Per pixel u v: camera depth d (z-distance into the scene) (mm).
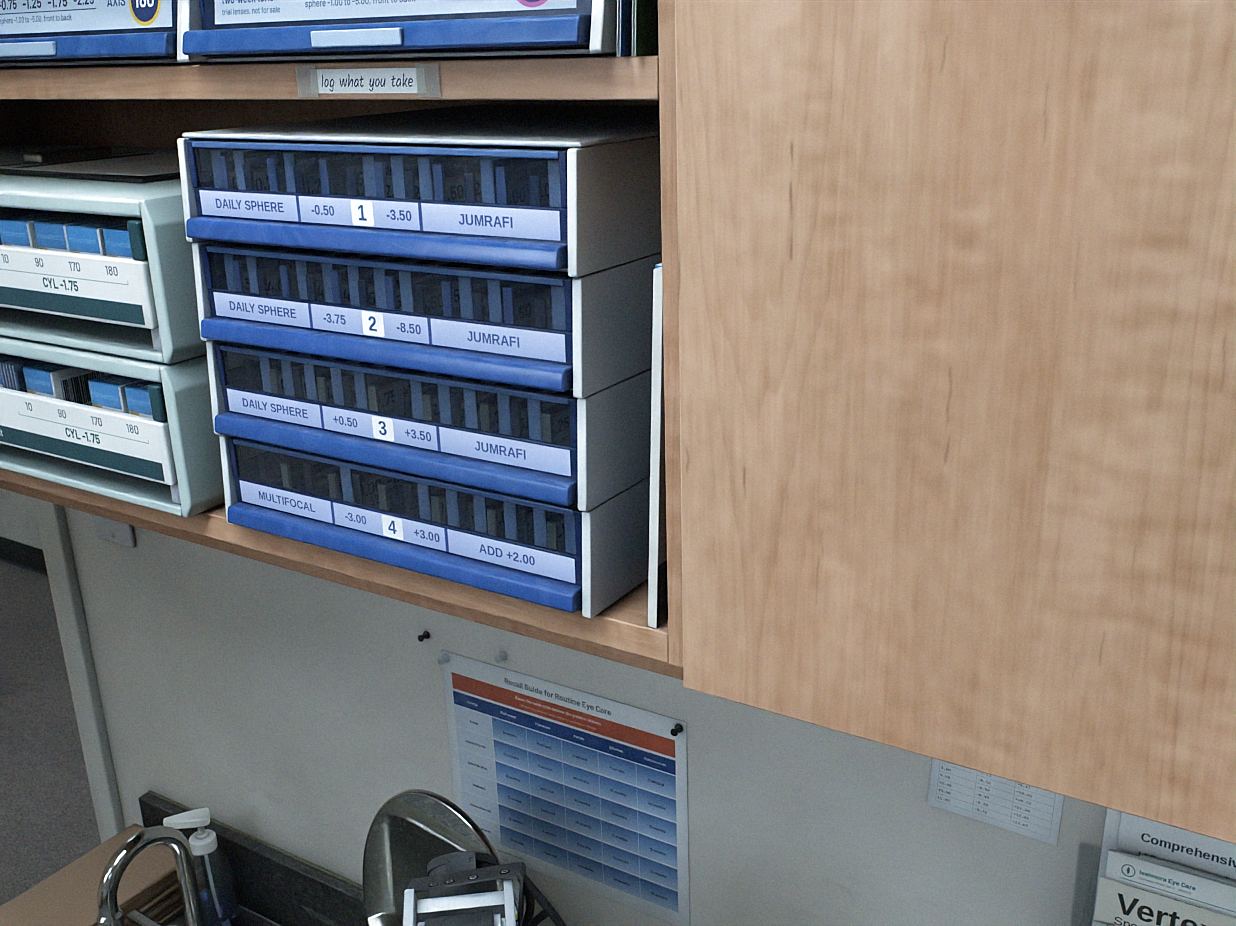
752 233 551
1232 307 454
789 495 581
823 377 553
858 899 1045
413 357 693
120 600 1532
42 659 3918
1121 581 507
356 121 820
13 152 1196
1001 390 511
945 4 478
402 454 722
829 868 1052
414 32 624
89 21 790
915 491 545
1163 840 867
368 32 636
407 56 654
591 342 643
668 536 652
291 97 706
